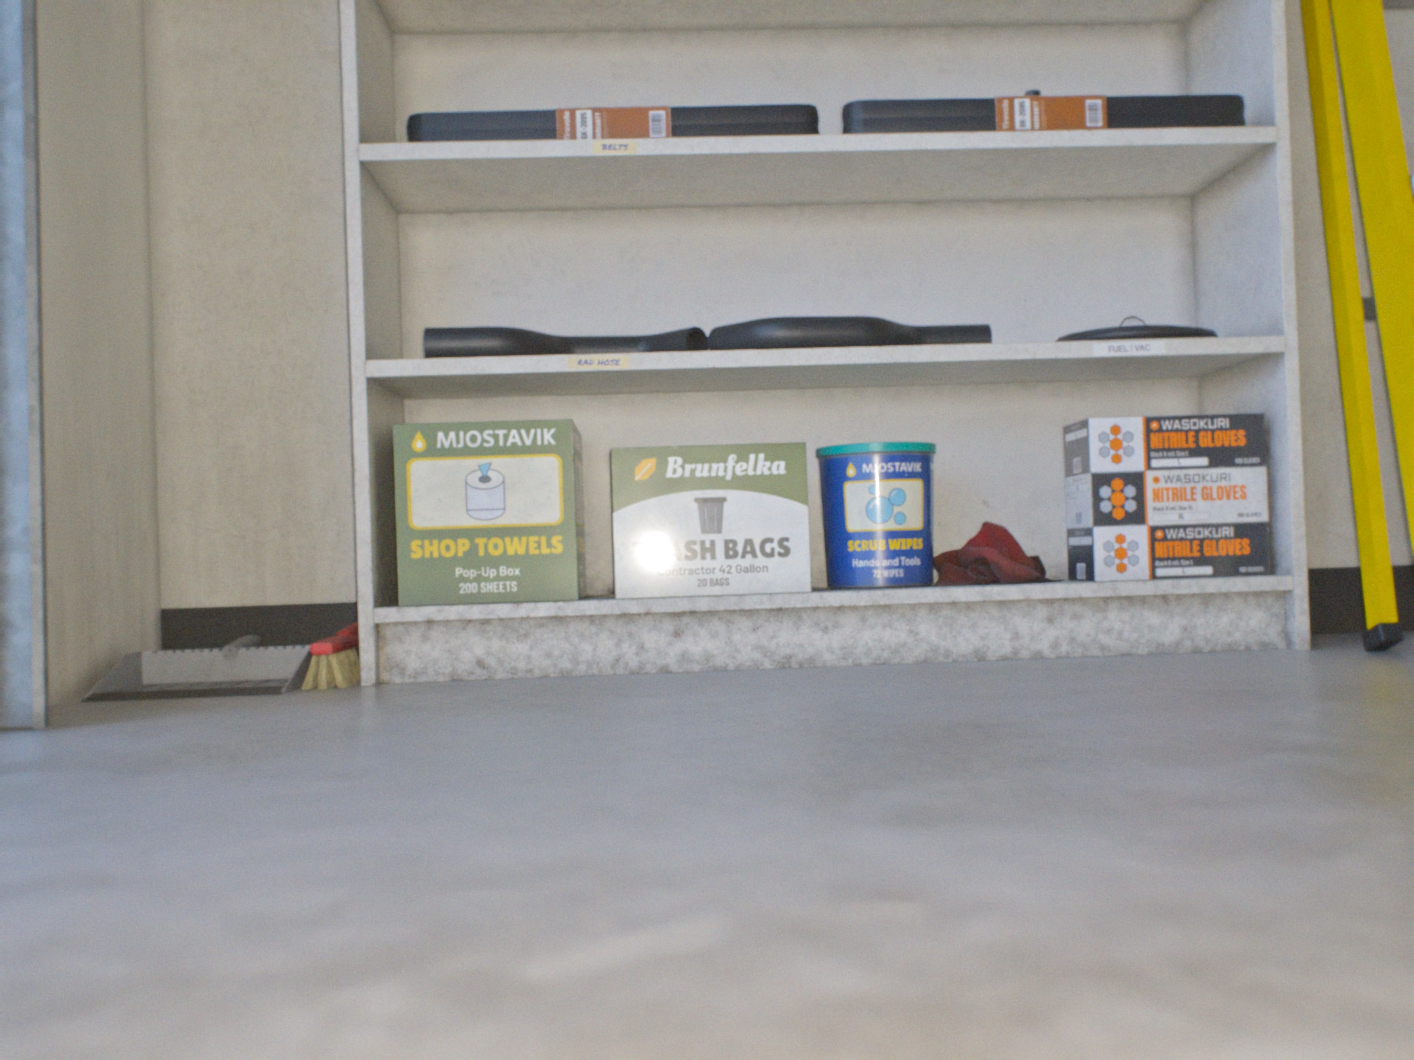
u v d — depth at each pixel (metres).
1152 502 1.890
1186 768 0.931
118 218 1.954
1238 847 0.688
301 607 2.081
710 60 2.121
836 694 1.491
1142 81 2.153
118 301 1.943
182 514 2.078
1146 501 1.890
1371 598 1.795
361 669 1.792
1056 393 2.140
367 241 1.839
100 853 0.769
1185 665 1.694
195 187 2.086
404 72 2.097
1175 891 0.606
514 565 1.840
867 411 2.125
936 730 1.169
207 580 2.079
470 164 1.845
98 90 1.896
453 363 1.800
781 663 1.849
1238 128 1.856
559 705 1.474
